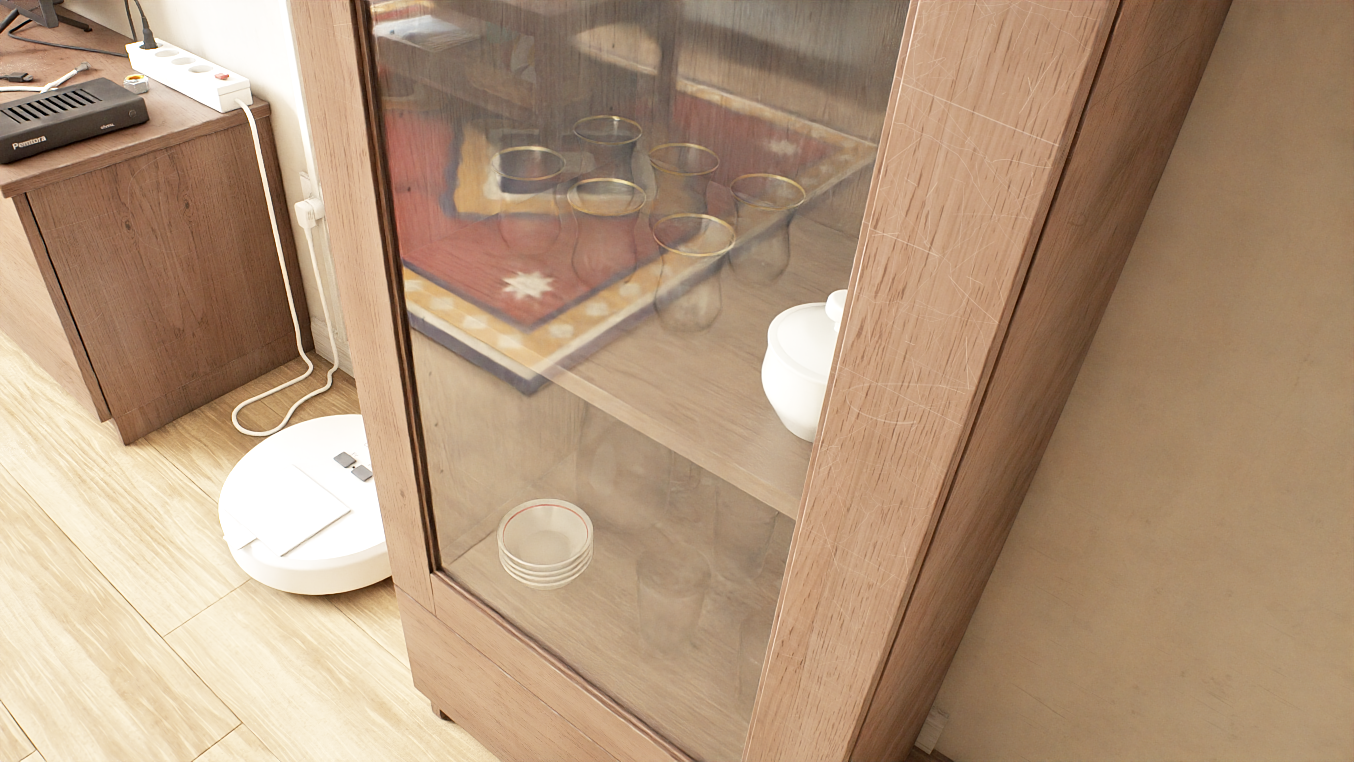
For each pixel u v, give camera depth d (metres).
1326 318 0.661
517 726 0.948
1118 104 0.396
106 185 1.296
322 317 1.681
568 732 0.873
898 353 0.431
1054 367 0.617
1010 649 1.010
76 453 1.478
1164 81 0.483
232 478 1.342
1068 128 0.337
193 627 1.232
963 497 0.520
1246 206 0.662
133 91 1.432
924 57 0.357
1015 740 1.072
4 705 1.115
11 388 1.593
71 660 1.174
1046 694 1.008
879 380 0.445
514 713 0.936
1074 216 0.423
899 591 0.504
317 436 1.428
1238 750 0.883
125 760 1.073
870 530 0.496
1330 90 0.595
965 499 0.531
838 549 0.519
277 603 1.276
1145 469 0.810
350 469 1.376
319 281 1.546
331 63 0.605
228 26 1.421
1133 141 0.480
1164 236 0.708
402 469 0.828
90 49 1.574
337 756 1.103
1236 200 0.664
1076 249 0.472
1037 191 0.354
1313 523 0.736
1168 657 0.885
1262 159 0.641
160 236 1.397
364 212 0.665
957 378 0.417
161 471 1.461
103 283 1.354
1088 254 0.519
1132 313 0.753
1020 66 0.336
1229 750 0.889
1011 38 0.333
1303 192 0.634
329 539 1.264
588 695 0.808
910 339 0.423
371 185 0.643
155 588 1.278
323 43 0.600
